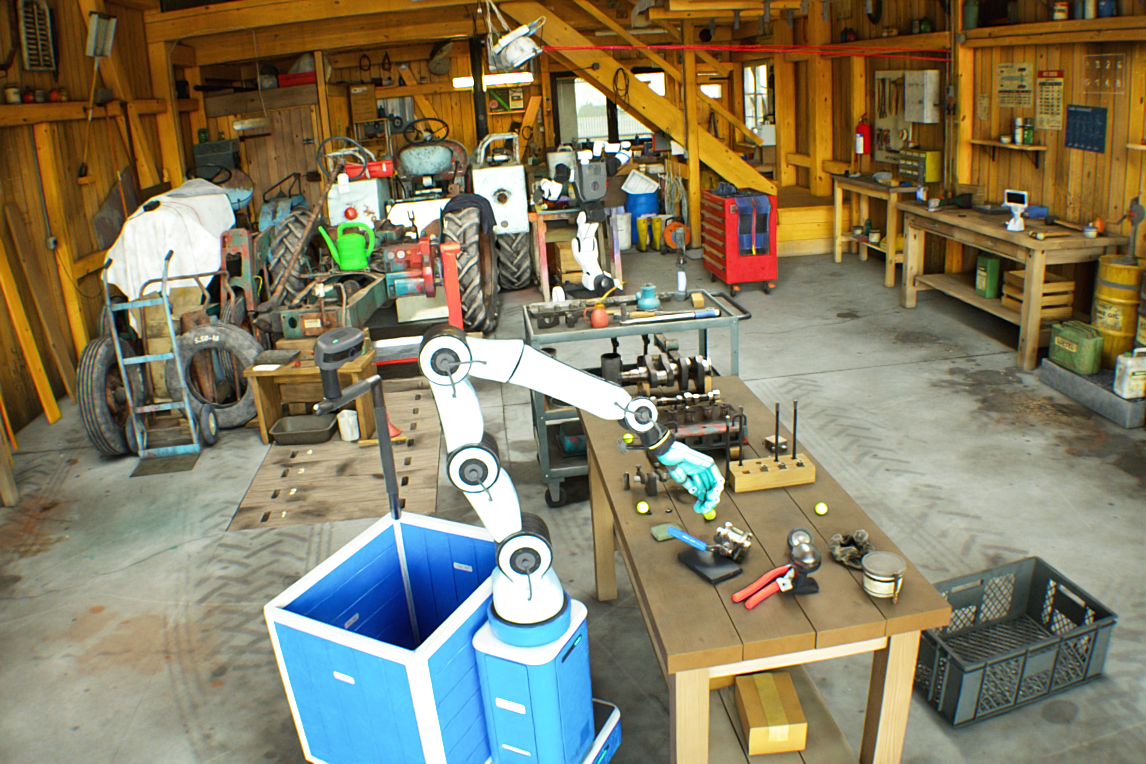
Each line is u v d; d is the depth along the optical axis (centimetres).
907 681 171.7
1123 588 280.2
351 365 456.5
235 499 409.2
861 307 670.8
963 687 223.4
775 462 219.4
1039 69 541.7
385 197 784.7
